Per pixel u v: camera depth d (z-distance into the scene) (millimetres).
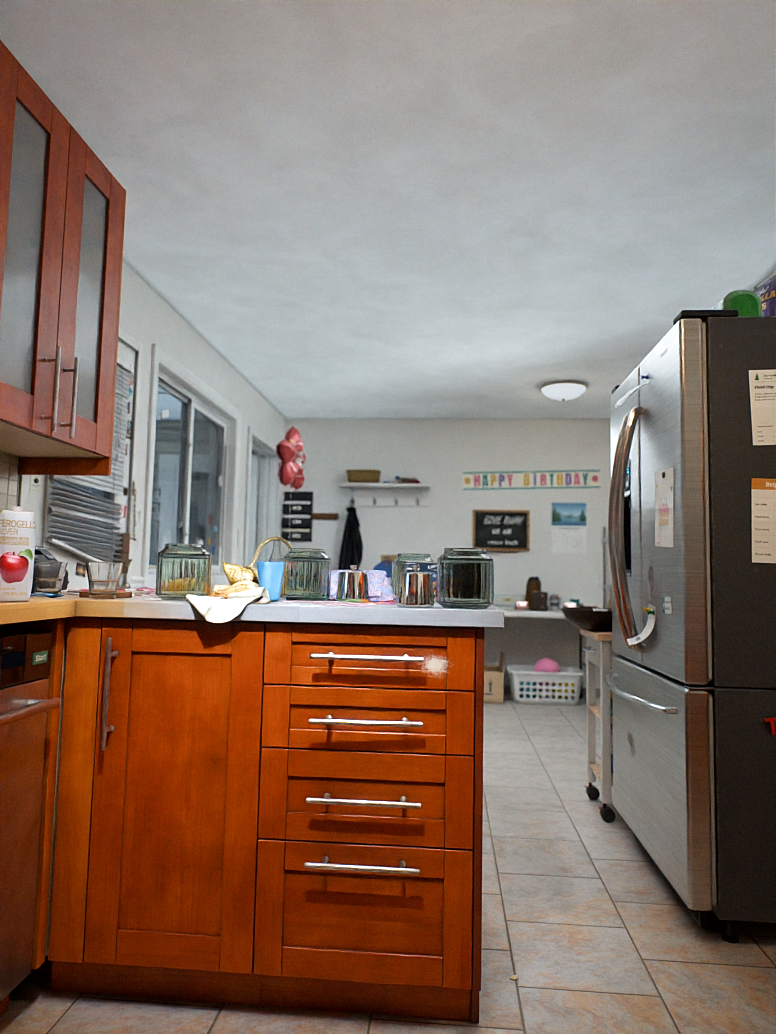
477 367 4859
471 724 1577
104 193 2419
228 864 1595
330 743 1600
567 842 2707
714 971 1829
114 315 2502
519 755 4031
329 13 1825
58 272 2142
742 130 2261
